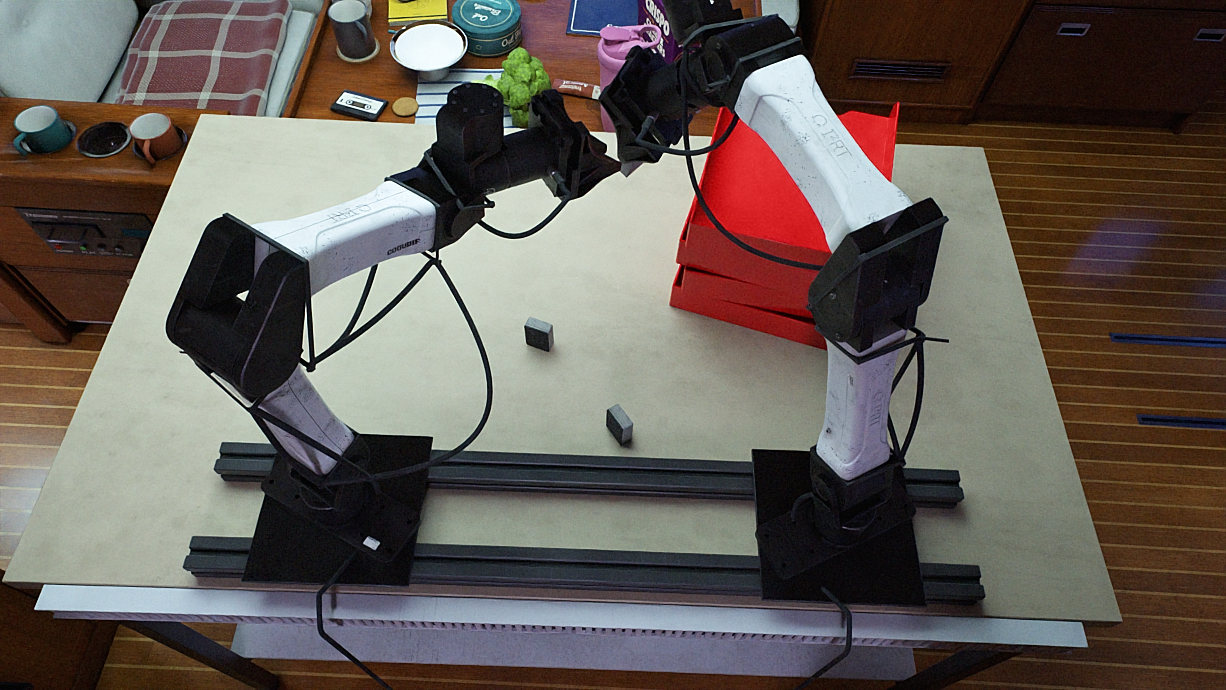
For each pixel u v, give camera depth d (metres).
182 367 1.161
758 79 0.731
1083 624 1.026
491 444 1.111
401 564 0.976
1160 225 2.554
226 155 1.377
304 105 1.701
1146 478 2.101
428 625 1.013
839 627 1.000
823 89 2.638
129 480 1.070
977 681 1.829
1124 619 1.912
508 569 0.982
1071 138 2.747
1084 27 2.410
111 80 2.108
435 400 1.144
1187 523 2.041
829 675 1.610
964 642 0.997
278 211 1.316
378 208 0.762
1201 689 1.837
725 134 0.846
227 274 0.672
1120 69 2.531
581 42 1.833
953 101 2.658
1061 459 1.125
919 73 2.576
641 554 0.996
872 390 0.801
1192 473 2.113
